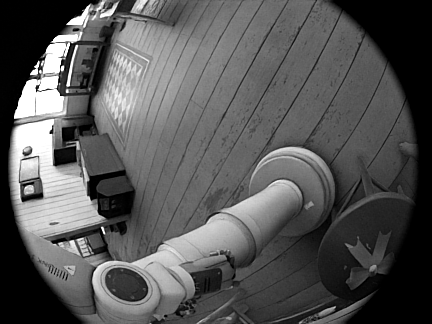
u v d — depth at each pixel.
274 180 0.722
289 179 0.679
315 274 0.764
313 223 0.628
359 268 0.262
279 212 0.502
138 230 2.104
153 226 1.788
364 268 0.250
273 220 0.467
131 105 1.741
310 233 0.781
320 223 0.664
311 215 0.632
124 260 3.068
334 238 0.314
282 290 0.909
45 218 1.415
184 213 1.391
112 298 0.091
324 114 0.672
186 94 1.187
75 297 0.077
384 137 0.495
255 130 0.910
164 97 1.350
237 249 0.360
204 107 1.102
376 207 0.247
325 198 0.612
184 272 0.166
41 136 2.185
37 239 0.091
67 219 1.615
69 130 2.388
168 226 1.589
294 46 0.677
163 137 1.421
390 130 0.468
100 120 2.609
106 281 0.102
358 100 0.549
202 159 1.177
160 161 1.496
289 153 0.692
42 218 1.384
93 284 0.094
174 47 1.205
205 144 1.142
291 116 0.775
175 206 1.454
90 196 1.860
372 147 0.544
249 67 0.861
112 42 2.180
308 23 0.586
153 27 1.370
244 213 0.423
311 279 0.780
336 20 0.482
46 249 0.091
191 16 1.042
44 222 1.371
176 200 1.431
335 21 0.488
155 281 0.135
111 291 0.095
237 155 1.004
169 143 1.379
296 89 0.731
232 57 0.911
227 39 0.904
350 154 0.620
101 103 2.522
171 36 1.212
